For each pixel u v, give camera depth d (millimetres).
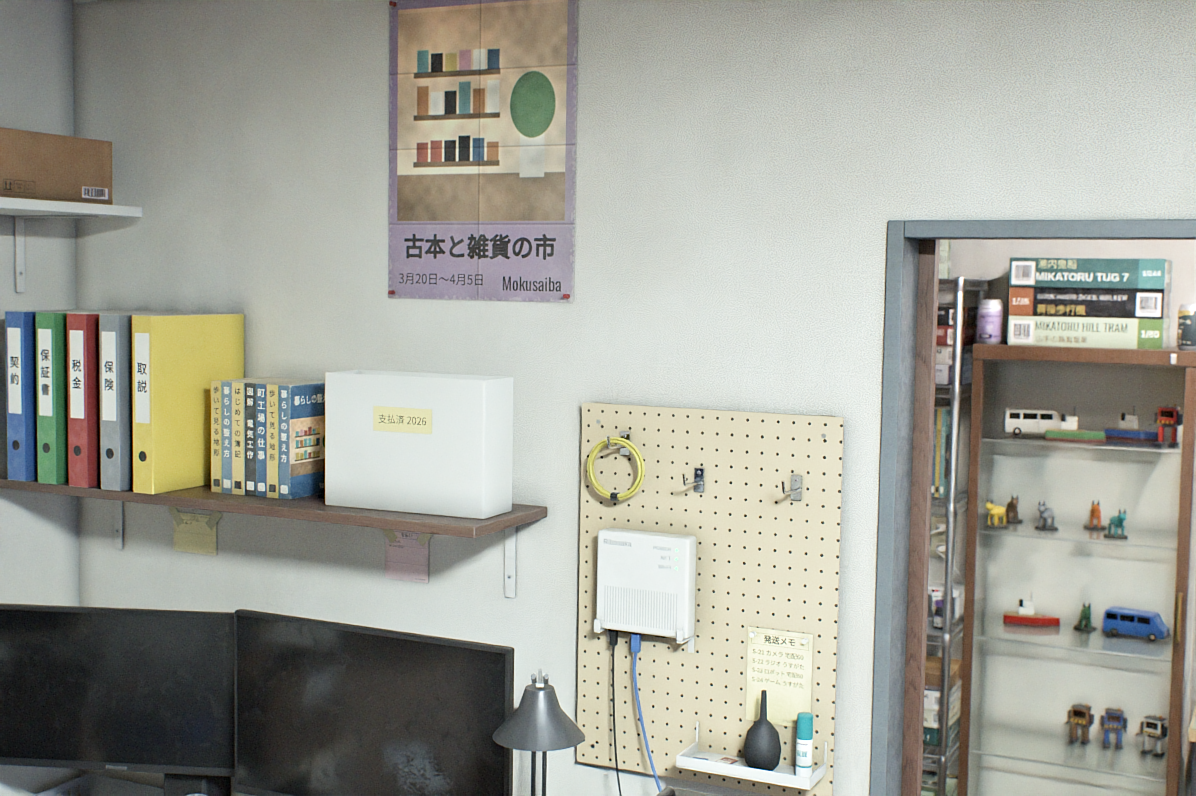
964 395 4116
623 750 2403
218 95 2707
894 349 2175
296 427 2492
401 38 2523
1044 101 2069
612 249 2376
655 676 2369
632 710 2391
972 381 4058
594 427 2389
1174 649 3871
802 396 2252
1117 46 2022
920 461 2271
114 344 2532
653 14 2320
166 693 2584
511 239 2454
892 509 2192
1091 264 3935
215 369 2643
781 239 2250
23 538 2804
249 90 2675
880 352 2194
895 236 2164
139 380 2512
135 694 2590
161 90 2765
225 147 2708
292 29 2625
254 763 2512
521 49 2423
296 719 2466
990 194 2109
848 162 2197
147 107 2783
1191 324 3813
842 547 2239
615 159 2364
